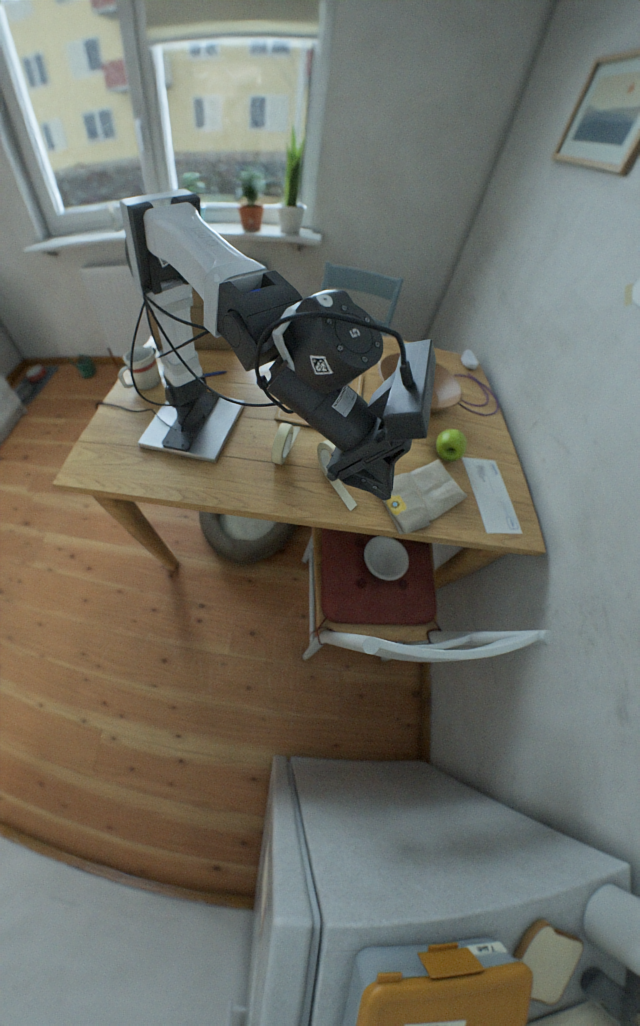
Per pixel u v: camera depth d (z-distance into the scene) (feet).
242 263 0.819
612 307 1.457
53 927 1.276
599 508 1.628
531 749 1.738
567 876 0.808
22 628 3.464
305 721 3.361
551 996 0.458
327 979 0.595
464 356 3.111
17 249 3.823
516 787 1.734
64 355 6.157
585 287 1.666
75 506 4.480
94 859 2.253
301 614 4.017
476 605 2.932
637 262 1.199
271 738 3.232
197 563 4.234
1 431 4.936
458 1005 0.421
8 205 3.116
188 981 1.171
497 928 0.679
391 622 2.536
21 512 4.322
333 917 0.755
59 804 2.497
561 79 1.263
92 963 1.096
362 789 2.189
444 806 1.802
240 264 0.815
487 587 2.801
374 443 0.892
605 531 1.562
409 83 2.003
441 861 1.112
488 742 2.215
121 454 2.122
